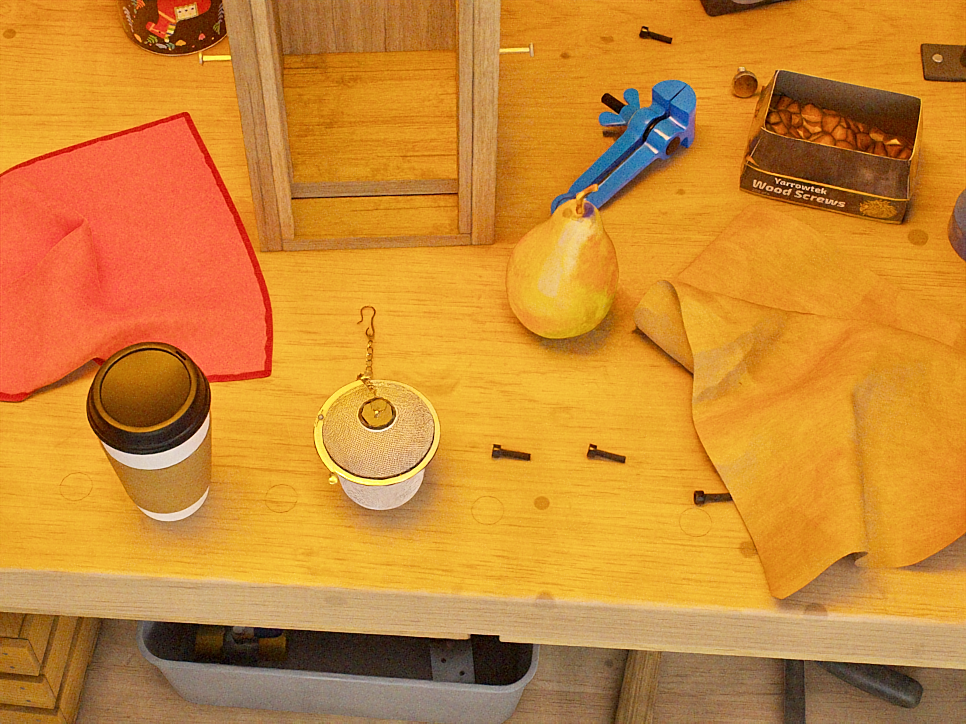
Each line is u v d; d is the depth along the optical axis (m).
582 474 1.020
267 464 1.022
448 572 0.984
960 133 1.170
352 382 0.996
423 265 1.105
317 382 1.054
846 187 1.109
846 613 0.971
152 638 1.579
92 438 1.031
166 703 1.639
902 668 1.664
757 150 1.110
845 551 0.942
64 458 1.023
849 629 0.980
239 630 1.621
